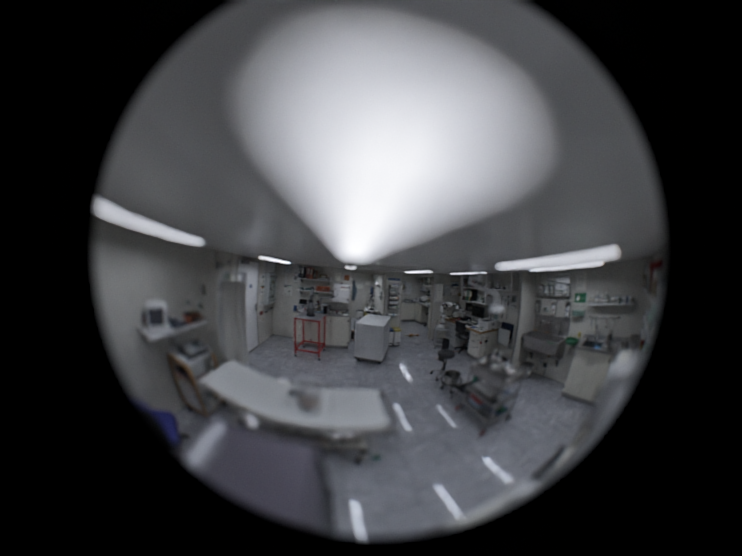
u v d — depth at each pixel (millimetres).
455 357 3446
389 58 70
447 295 5034
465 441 1000
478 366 1601
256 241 899
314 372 2613
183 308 1131
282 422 810
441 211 397
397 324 4716
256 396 960
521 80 57
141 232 517
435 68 74
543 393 1276
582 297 1431
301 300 4236
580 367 884
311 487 184
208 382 731
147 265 614
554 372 1514
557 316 1879
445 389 2217
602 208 154
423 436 1222
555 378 1430
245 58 51
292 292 4305
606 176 81
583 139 67
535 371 1948
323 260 2125
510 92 73
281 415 867
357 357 3288
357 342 3343
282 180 246
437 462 777
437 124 112
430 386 2362
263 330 3471
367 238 573
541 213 271
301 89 88
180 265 1146
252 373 1246
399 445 1104
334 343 3850
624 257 471
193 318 1111
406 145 133
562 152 104
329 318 3922
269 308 3856
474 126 106
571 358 1286
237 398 798
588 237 327
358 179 212
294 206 363
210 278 1751
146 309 470
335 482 523
